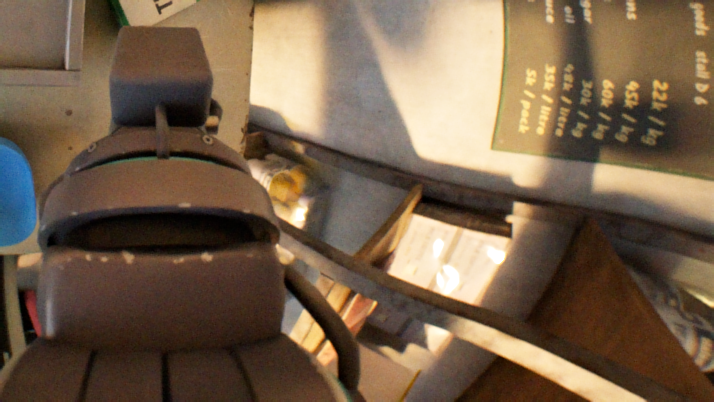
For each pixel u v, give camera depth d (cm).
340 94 66.0
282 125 82.9
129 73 8.1
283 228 35.5
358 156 58.1
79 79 20.1
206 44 31.9
